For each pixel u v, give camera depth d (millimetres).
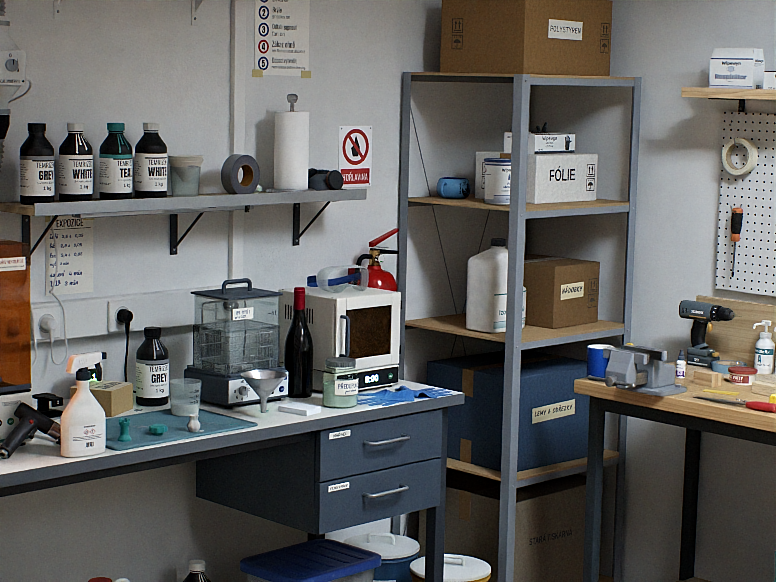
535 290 5199
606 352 4543
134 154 4481
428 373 5281
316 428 4223
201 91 4619
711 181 5091
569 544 5272
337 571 4554
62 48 4284
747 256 4990
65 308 4328
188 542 4766
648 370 4556
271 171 4834
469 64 5040
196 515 4776
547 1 4942
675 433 5263
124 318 4417
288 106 4852
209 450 4033
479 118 5446
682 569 5192
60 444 3861
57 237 4333
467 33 5035
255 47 4736
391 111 5155
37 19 4221
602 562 5521
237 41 4662
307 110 4907
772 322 4944
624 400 4621
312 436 4270
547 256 5429
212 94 4648
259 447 4148
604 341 5443
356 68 5029
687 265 5180
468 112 5405
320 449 4256
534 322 5212
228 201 4471
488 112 5474
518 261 4878
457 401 4594
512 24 4910
